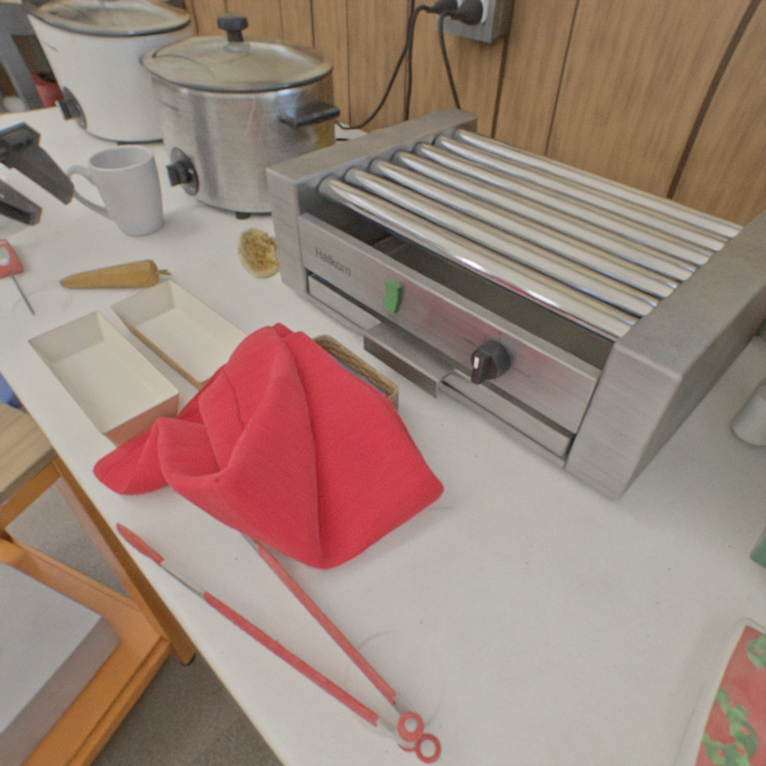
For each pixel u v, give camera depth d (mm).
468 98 905
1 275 691
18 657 832
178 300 638
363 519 421
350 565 421
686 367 357
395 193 554
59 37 908
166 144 821
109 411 527
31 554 1060
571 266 455
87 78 934
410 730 316
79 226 796
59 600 894
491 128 902
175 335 612
